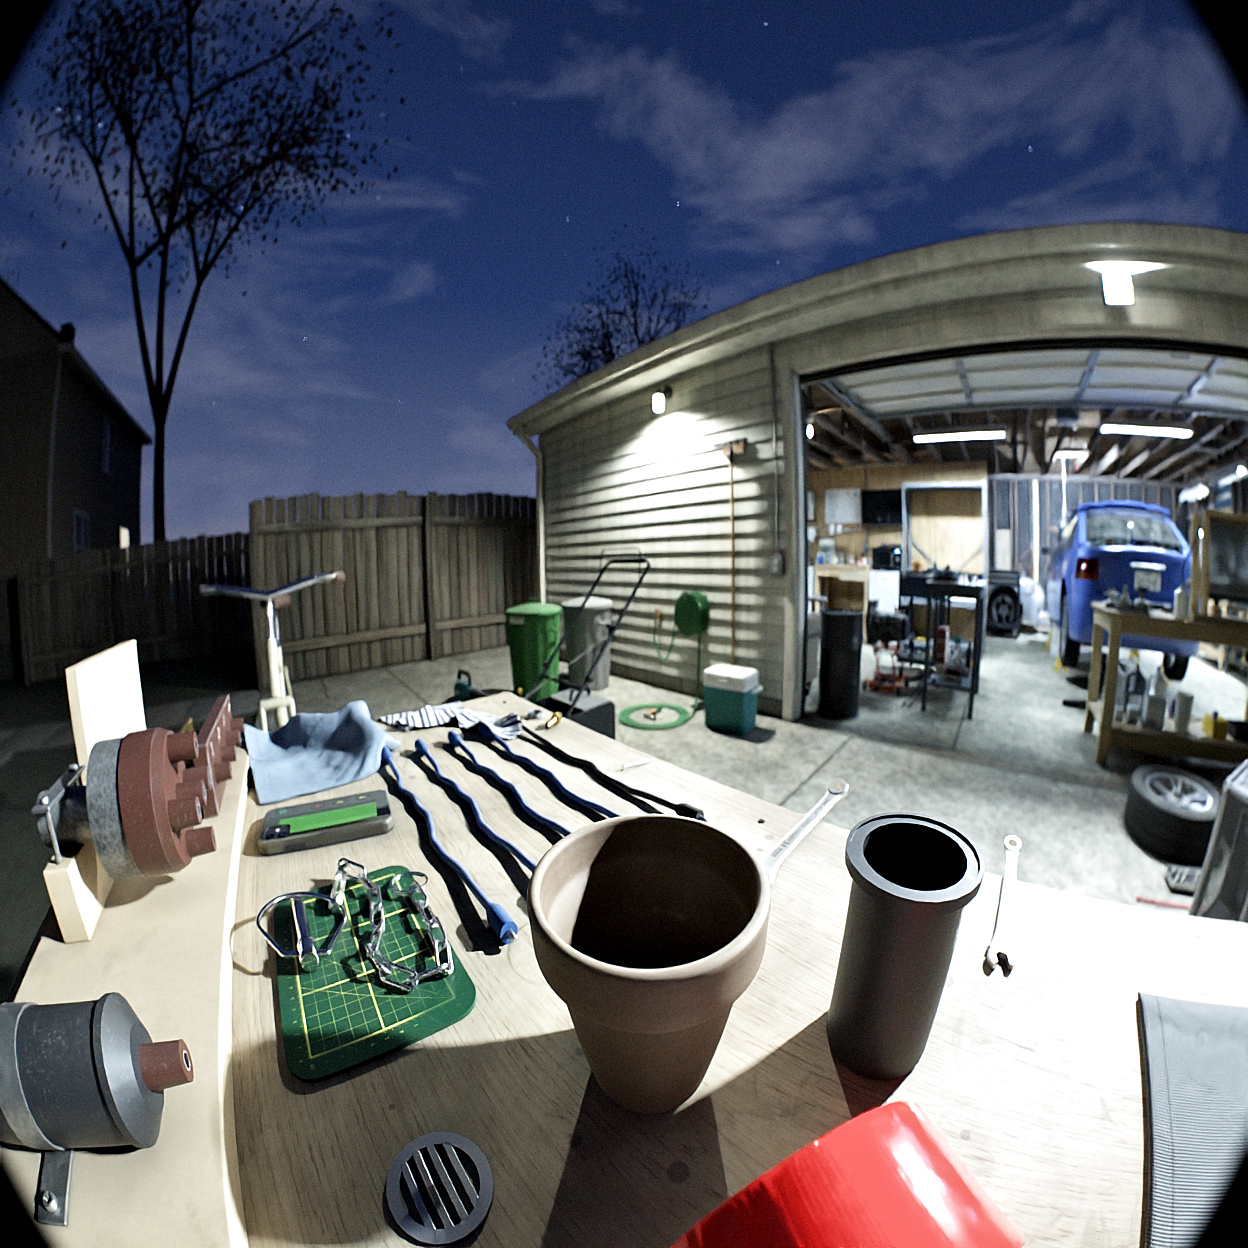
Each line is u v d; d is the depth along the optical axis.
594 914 0.230
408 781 0.531
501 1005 0.241
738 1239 0.064
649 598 4.474
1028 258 1.519
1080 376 2.307
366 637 5.305
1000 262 1.656
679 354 3.554
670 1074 0.163
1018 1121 0.112
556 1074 0.199
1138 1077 0.081
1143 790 1.129
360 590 5.256
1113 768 1.732
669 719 3.589
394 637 5.614
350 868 0.353
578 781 0.547
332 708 3.814
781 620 3.382
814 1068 0.188
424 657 5.924
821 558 6.455
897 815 0.219
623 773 0.566
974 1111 0.130
